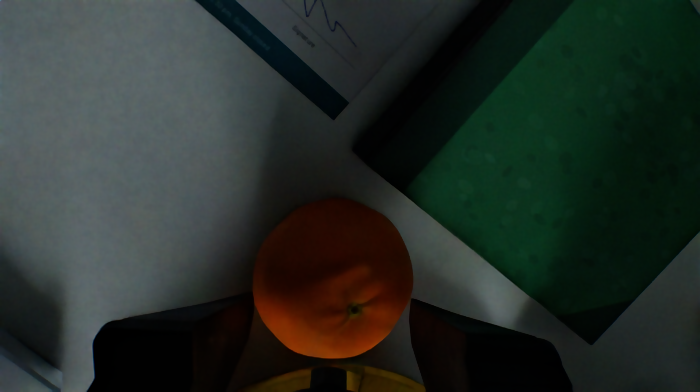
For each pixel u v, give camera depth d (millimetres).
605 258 340
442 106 279
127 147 260
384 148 277
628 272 349
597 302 350
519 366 210
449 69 273
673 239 350
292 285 255
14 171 250
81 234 267
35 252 264
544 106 295
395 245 267
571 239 328
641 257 348
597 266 341
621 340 391
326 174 291
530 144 300
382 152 278
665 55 305
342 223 261
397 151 280
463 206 301
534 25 278
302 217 265
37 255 265
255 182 282
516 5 272
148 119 259
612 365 396
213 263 290
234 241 289
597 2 284
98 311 281
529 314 360
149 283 284
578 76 295
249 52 261
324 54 270
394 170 283
